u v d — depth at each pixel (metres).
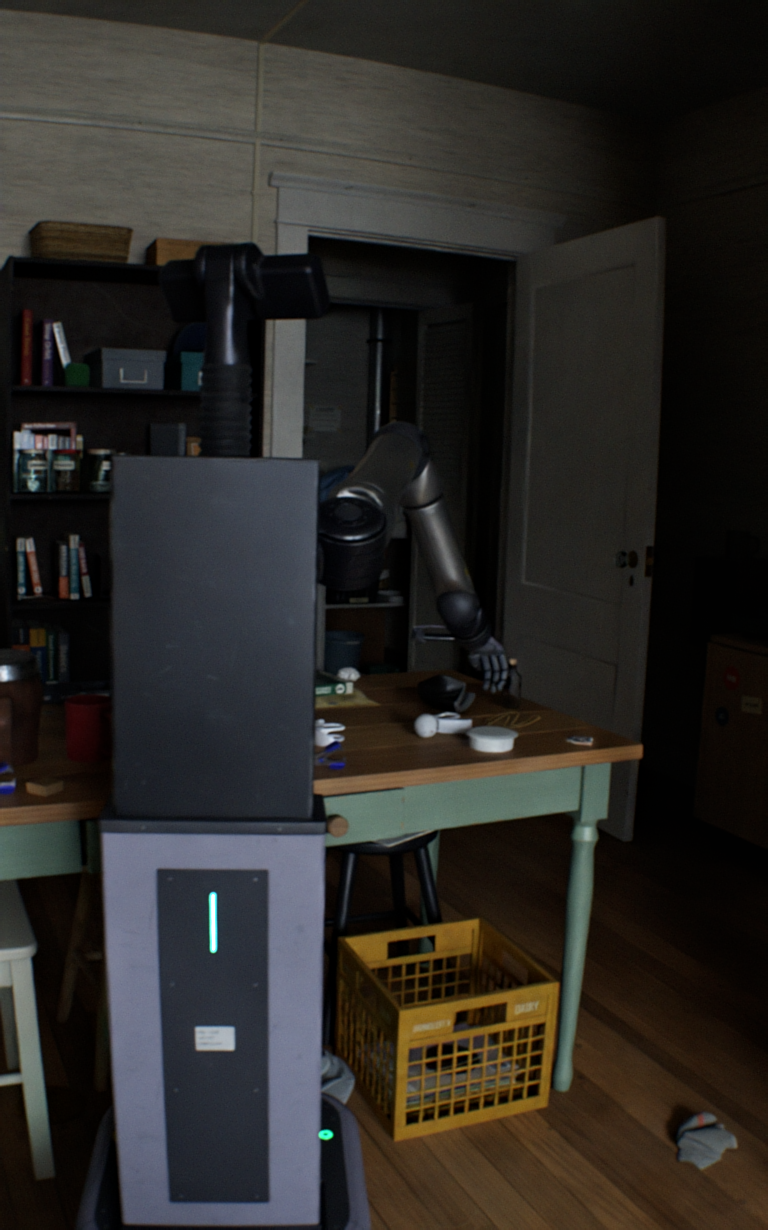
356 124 3.717
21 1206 1.665
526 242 4.051
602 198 4.178
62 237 3.077
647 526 3.397
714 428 4.081
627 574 3.499
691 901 3.082
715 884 3.212
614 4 3.066
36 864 1.578
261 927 1.240
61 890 3.032
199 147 3.499
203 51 3.447
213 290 1.309
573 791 1.977
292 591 1.201
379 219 3.788
